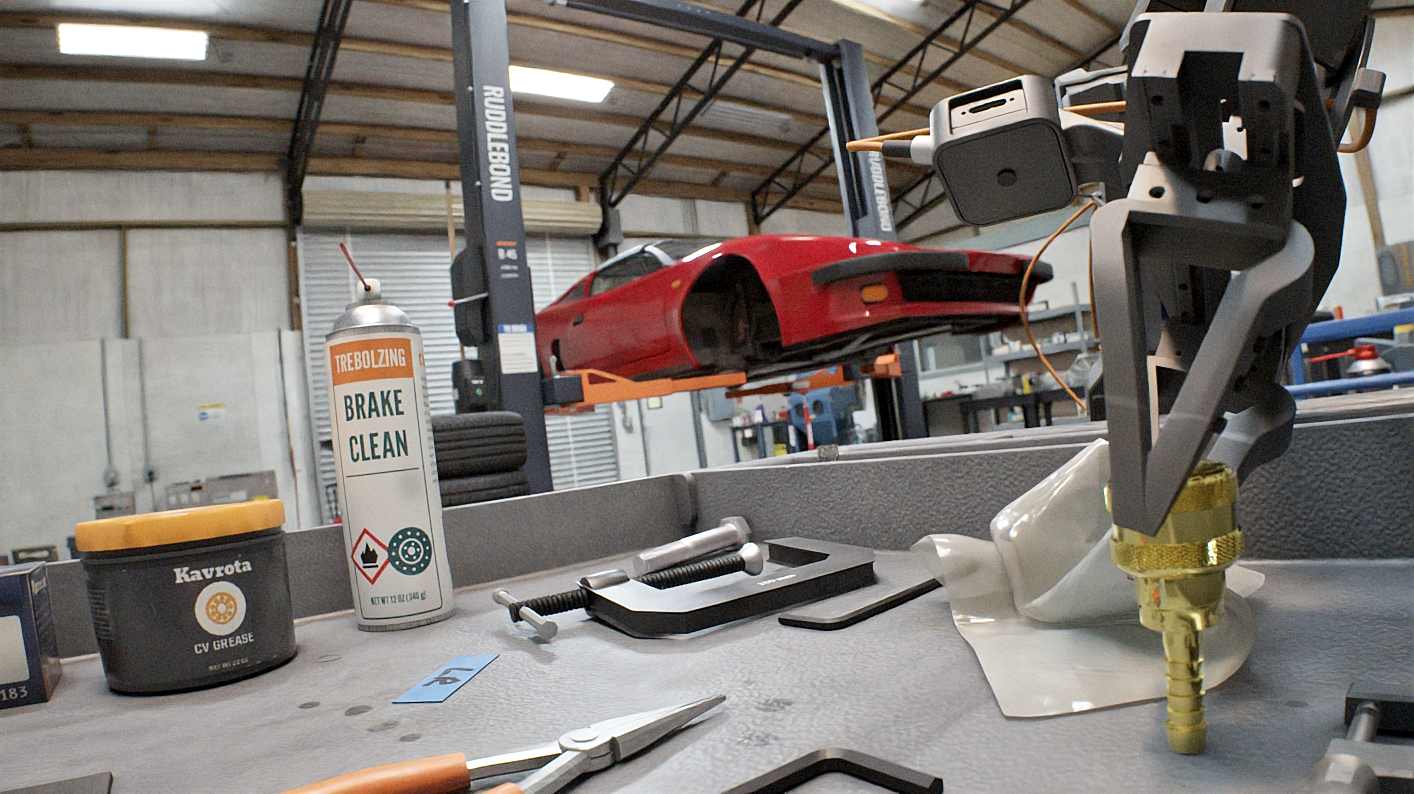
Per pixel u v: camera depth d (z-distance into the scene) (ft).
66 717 0.976
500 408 12.757
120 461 20.433
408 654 1.285
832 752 0.671
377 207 24.808
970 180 0.885
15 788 0.700
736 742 0.769
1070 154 0.821
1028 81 0.822
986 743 0.671
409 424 1.551
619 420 30.992
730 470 2.133
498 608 1.625
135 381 20.926
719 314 13.596
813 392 32.562
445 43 22.237
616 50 24.887
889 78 30.601
